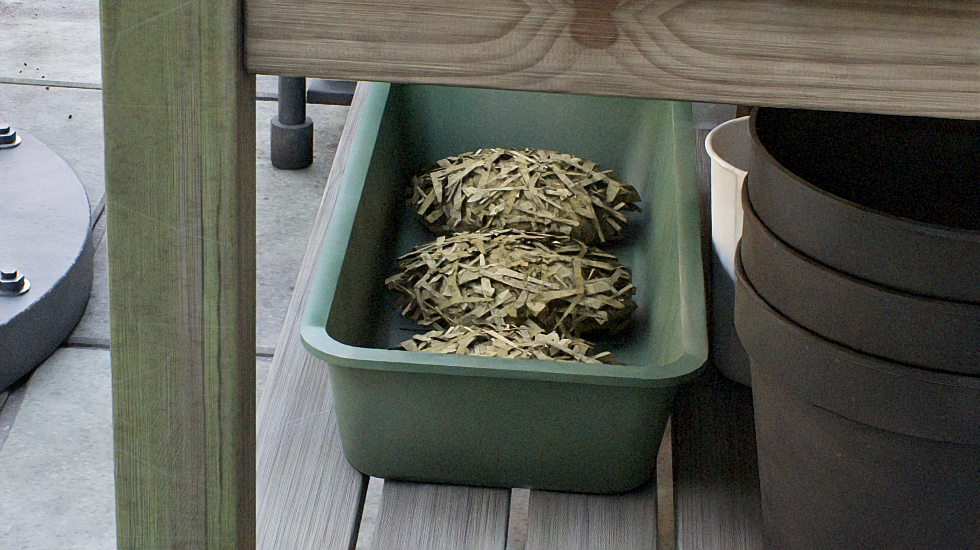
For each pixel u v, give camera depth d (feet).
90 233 5.049
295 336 3.529
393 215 3.825
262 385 4.735
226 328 2.231
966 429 2.630
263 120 6.074
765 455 2.900
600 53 2.111
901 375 2.616
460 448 3.094
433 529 3.042
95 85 6.257
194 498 2.320
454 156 4.066
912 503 2.727
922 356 2.604
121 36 2.103
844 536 2.805
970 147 3.036
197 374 2.256
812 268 2.643
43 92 6.170
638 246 3.853
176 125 2.139
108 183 2.171
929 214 3.068
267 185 5.683
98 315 4.995
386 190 3.758
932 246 2.543
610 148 4.048
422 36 2.114
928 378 2.605
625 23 2.097
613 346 3.524
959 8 2.073
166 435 2.289
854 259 2.602
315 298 3.141
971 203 3.056
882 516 2.755
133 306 2.226
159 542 2.346
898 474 2.709
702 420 3.348
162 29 2.097
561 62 2.118
